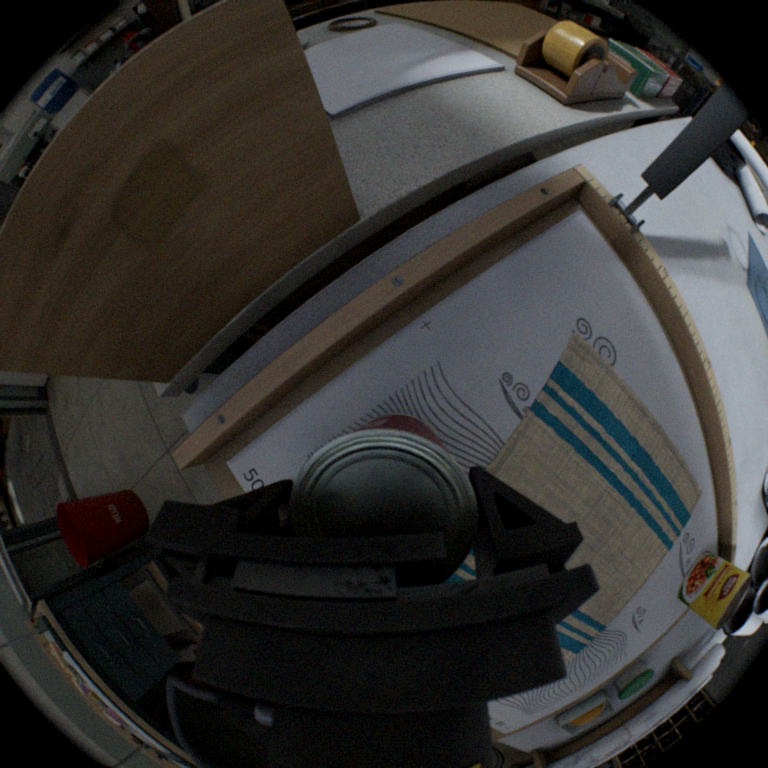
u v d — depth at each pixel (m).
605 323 0.198
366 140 0.219
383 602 0.051
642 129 0.194
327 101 0.217
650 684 0.154
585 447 0.197
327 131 0.117
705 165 0.169
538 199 0.179
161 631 0.906
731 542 0.131
